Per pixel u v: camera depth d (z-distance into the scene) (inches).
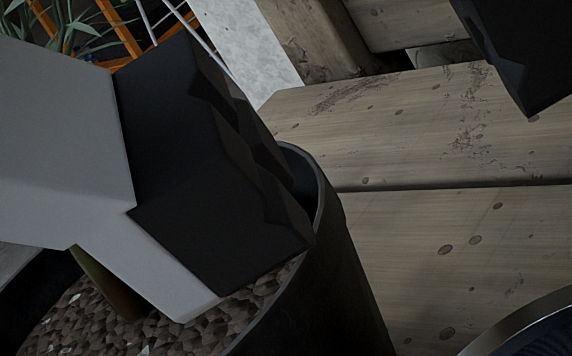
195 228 3.04
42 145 2.86
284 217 3.18
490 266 12.48
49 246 2.92
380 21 19.67
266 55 25.37
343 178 16.78
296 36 20.60
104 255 3.01
